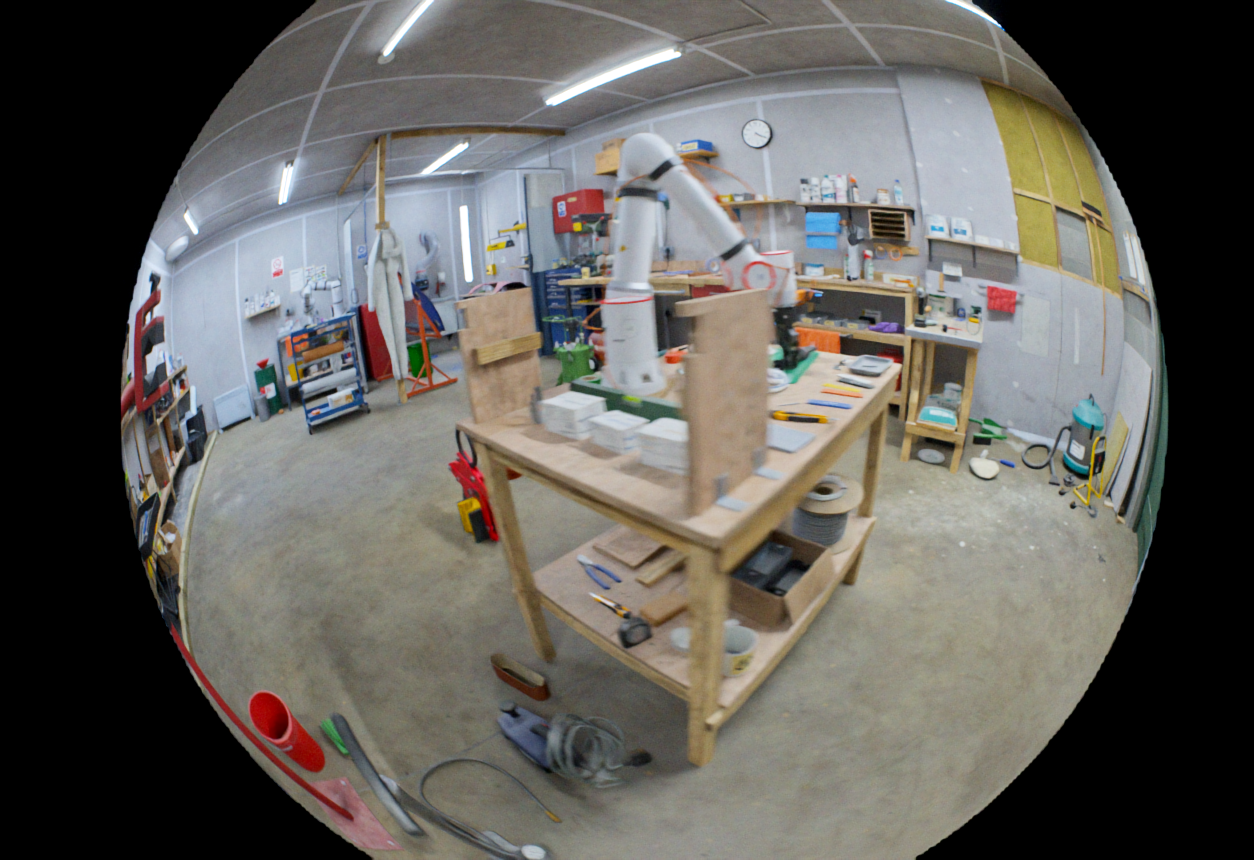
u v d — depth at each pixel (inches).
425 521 82.29
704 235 40.07
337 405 143.22
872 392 40.11
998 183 76.77
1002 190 76.74
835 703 39.18
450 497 91.43
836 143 110.59
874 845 16.29
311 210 170.90
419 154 169.07
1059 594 38.58
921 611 49.28
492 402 40.41
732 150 135.34
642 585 47.19
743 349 24.29
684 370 21.69
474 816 25.89
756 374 25.76
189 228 80.27
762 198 130.08
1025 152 64.25
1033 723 19.00
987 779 15.66
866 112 99.08
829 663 45.34
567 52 94.47
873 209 111.36
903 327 113.50
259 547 66.96
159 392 10.01
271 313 168.11
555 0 61.45
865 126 101.59
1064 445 79.71
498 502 42.24
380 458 112.32
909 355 105.01
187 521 63.64
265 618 47.34
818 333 119.13
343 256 194.88
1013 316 87.89
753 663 35.22
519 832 24.89
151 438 65.49
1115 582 27.95
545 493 91.88
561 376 157.02
